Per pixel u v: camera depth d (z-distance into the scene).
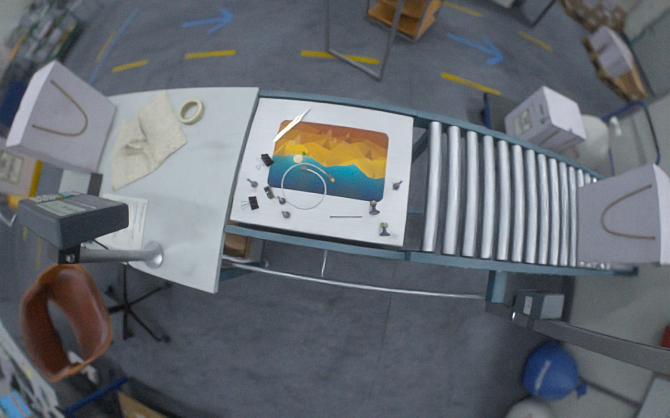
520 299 0.551
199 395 1.274
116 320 1.341
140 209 0.731
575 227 0.712
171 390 1.272
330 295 1.383
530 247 0.708
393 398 1.279
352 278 1.396
